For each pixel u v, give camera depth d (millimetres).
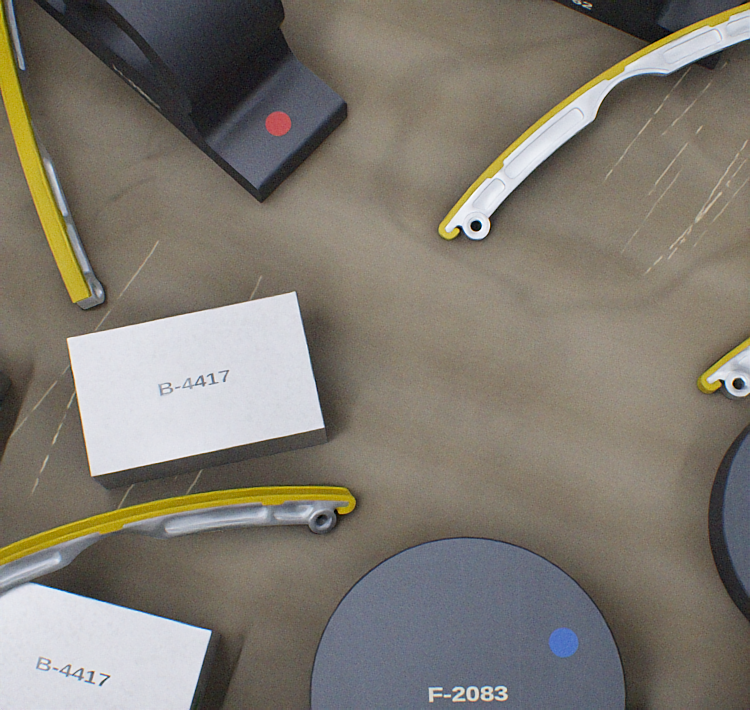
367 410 744
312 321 753
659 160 771
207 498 699
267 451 728
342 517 733
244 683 717
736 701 715
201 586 726
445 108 777
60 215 737
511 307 755
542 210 765
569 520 733
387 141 773
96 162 771
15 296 756
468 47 784
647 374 748
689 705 715
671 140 773
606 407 744
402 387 746
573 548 730
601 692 653
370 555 729
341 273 759
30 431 742
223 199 767
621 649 720
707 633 722
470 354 750
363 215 765
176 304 755
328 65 782
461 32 785
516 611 661
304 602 725
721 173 770
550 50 783
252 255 760
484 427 742
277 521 713
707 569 728
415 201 766
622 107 777
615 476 737
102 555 729
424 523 733
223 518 705
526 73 781
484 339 752
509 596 662
